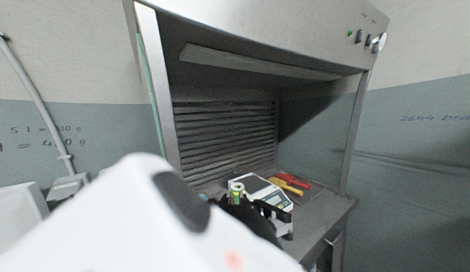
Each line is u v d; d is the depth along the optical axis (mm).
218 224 53
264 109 1071
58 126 598
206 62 347
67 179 608
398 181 707
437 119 609
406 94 647
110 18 623
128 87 683
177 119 688
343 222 795
